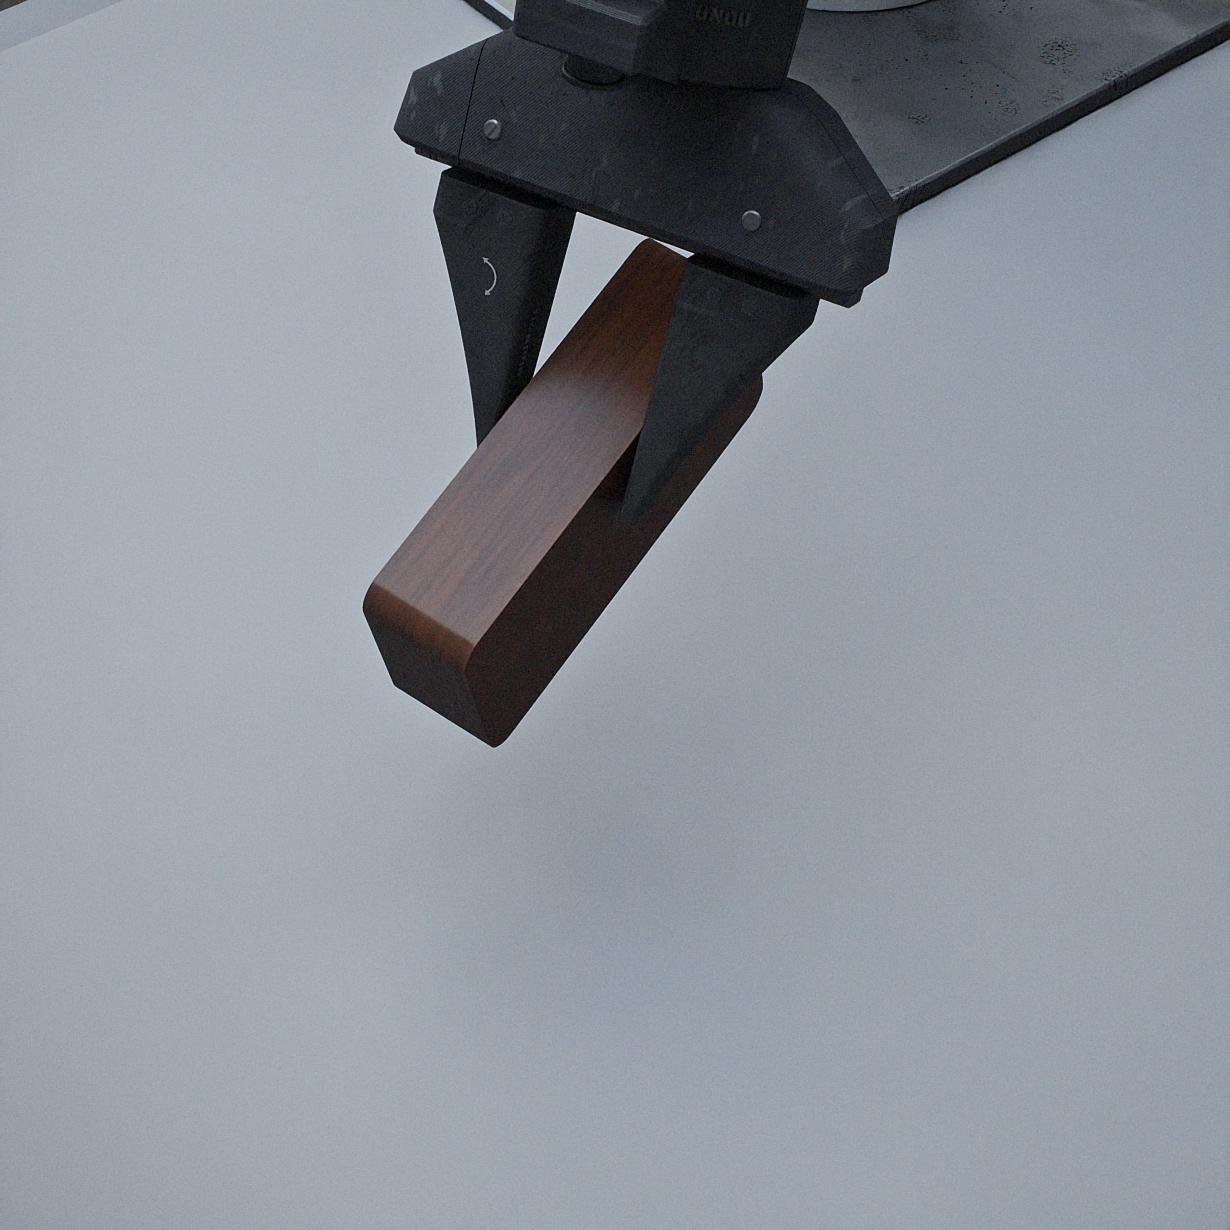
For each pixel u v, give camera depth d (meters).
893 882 0.880
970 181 1.134
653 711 0.932
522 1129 0.817
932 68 1.170
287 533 0.994
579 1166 0.807
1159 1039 0.836
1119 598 0.966
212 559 0.985
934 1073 0.829
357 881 0.882
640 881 0.881
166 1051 0.837
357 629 0.960
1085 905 0.872
